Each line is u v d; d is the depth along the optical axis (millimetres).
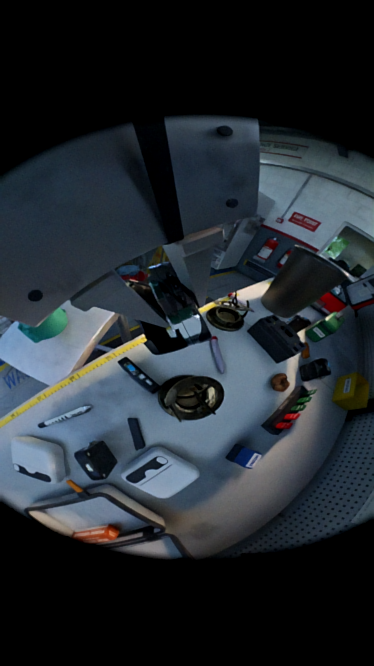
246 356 408
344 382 392
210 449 241
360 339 791
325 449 265
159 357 347
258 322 412
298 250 327
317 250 1532
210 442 251
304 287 395
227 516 115
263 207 1316
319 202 942
